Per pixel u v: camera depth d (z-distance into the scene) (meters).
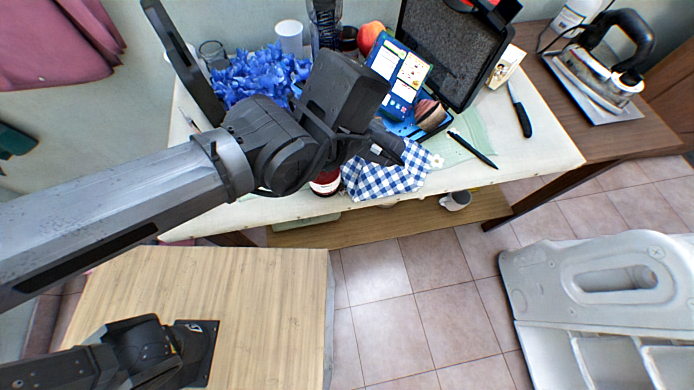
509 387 1.046
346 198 0.532
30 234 0.125
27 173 0.999
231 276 0.497
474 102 0.644
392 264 1.252
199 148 0.174
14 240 0.122
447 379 1.057
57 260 0.128
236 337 0.453
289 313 0.470
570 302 0.837
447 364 1.079
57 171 1.021
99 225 0.136
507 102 0.644
